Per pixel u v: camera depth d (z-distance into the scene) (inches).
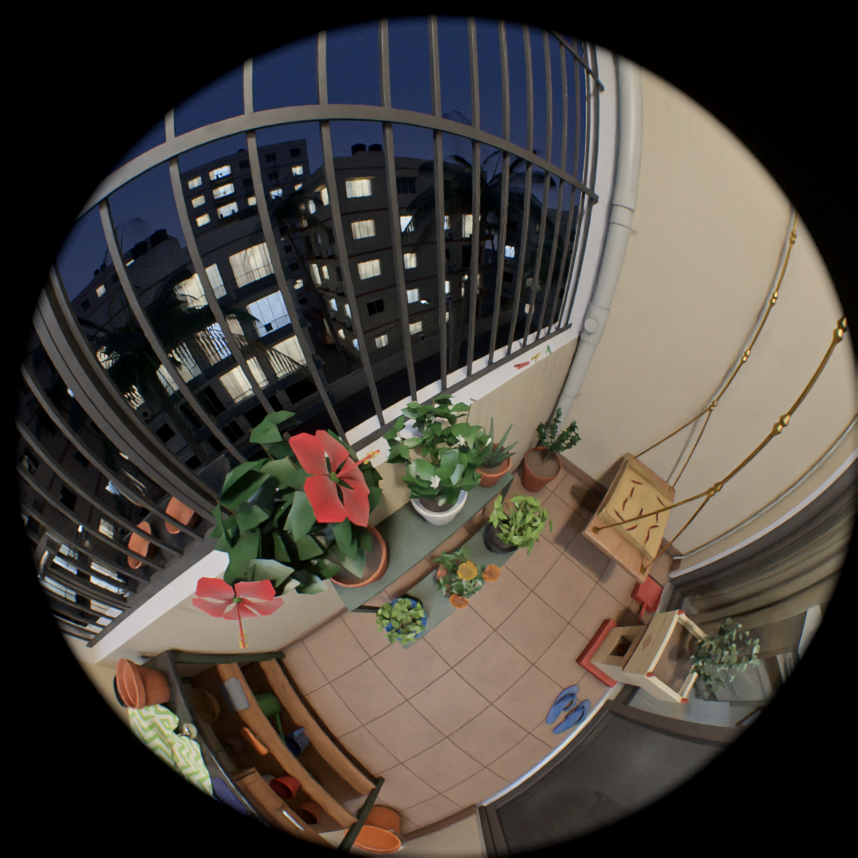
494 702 28.40
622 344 34.95
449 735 23.76
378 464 21.89
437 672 33.57
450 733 24.07
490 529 34.06
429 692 30.62
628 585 40.55
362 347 16.87
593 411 47.96
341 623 39.79
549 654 33.98
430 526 27.73
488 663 34.34
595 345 37.19
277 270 9.58
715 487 14.10
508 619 40.22
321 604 32.09
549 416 56.86
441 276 17.29
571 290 37.00
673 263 19.47
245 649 23.57
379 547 21.56
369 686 30.97
